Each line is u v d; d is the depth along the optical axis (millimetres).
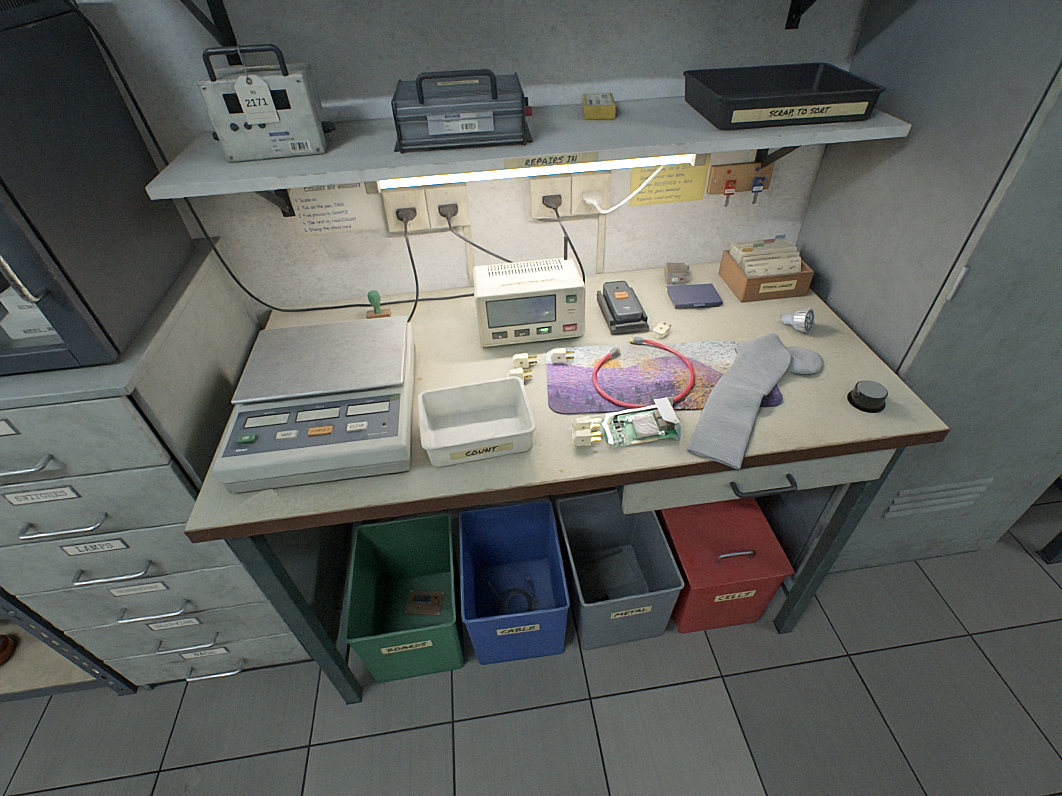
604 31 979
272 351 953
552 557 1497
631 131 912
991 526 1468
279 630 1246
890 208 998
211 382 996
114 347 790
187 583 1079
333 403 877
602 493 1469
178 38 899
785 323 1109
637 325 1100
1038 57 717
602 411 940
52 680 1316
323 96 983
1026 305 940
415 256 1212
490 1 926
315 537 1439
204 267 1017
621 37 989
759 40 1024
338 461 805
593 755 1250
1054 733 1253
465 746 1272
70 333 741
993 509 1406
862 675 1359
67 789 1234
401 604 1533
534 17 950
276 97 809
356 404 872
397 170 826
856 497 1060
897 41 939
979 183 820
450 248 1211
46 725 1334
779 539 1552
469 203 1150
